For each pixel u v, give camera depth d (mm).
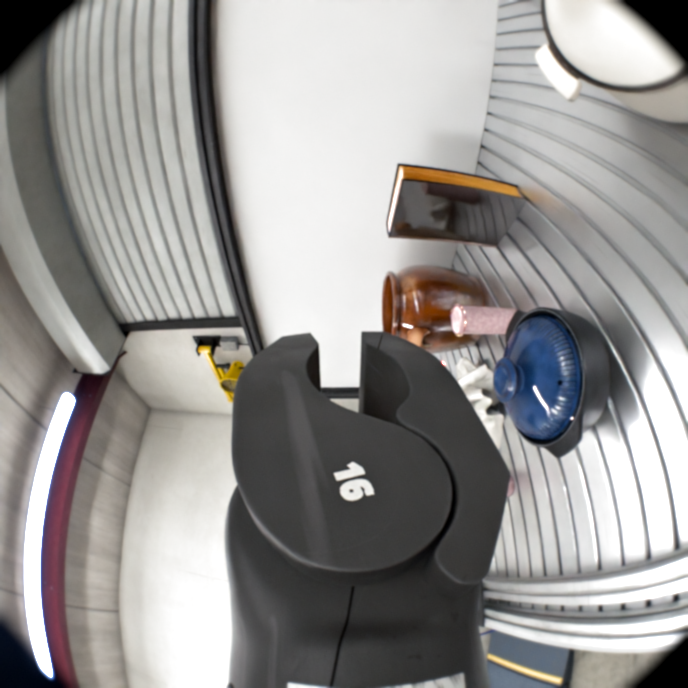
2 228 483
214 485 1937
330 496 54
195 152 810
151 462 1983
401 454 64
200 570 1465
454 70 384
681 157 80
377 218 705
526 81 284
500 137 455
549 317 297
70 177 698
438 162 577
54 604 420
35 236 637
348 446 67
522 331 322
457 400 82
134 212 942
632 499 183
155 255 1137
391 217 523
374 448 66
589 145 221
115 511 1514
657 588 67
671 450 143
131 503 1703
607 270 256
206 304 1383
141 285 1258
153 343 1661
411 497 53
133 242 1054
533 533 370
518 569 383
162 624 1062
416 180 404
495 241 535
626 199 192
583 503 272
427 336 629
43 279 775
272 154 555
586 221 284
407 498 53
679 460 127
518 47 251
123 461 1792
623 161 173
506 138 435
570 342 256
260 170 584
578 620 156
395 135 529
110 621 837
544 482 377
